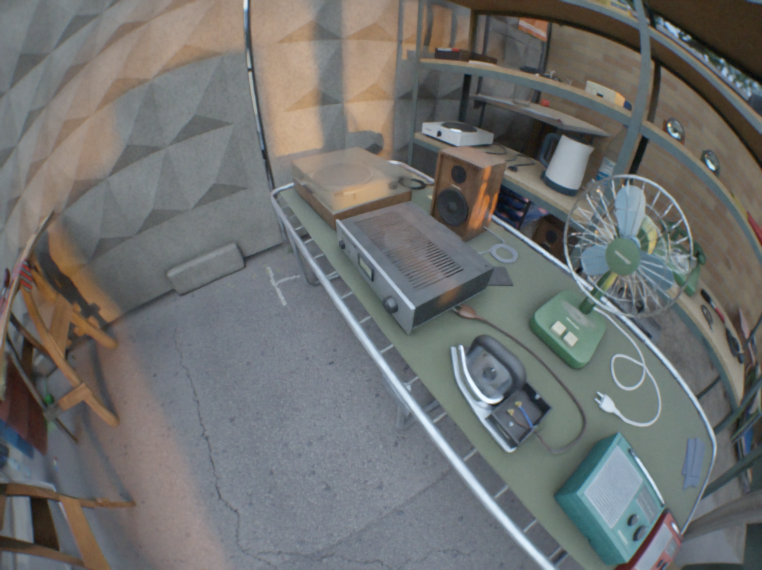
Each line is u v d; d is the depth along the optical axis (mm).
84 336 824
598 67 1039
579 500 252
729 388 234
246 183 1030
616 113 420
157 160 721
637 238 348
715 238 774
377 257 568
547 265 709
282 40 695
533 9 524
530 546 254
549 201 733
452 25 941
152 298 1045
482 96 1149
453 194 708
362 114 1108
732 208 189
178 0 282
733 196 180
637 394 416
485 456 370
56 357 396
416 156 1470
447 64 782
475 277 538
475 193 637
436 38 969
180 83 587
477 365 446
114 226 726
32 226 322
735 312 646
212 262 1124
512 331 545
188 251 1047
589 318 526
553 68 1346
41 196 318
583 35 944
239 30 576
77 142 390
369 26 794
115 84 378
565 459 351
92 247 683
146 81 488
